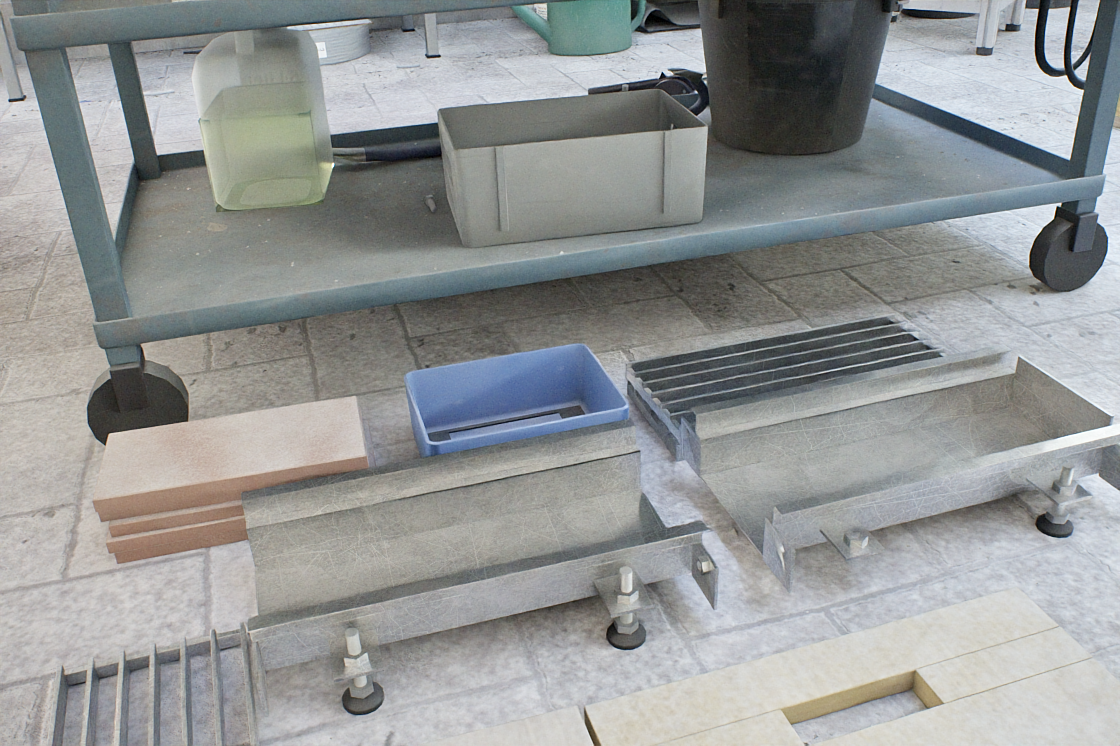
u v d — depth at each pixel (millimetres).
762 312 1335
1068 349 1216
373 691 765
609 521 912
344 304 1066
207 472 926
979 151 1467
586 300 1387
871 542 849
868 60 1429
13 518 993
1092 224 1306
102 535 964
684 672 785
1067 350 1214
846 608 840
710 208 1297
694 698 734
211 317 1031
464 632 833
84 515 993
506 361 1095
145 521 914
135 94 1438
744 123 1482
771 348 1161
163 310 1086
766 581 874
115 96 2569
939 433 1017
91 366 1271
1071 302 1328
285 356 1275
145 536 917
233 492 929
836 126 1463
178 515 920
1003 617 794
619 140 1176
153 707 746
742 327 1299
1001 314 1304
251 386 1210
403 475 890
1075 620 817
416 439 1062
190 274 1170
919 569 879
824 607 842
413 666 801
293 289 1121
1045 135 1982
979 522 933
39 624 858
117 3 1082
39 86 897
